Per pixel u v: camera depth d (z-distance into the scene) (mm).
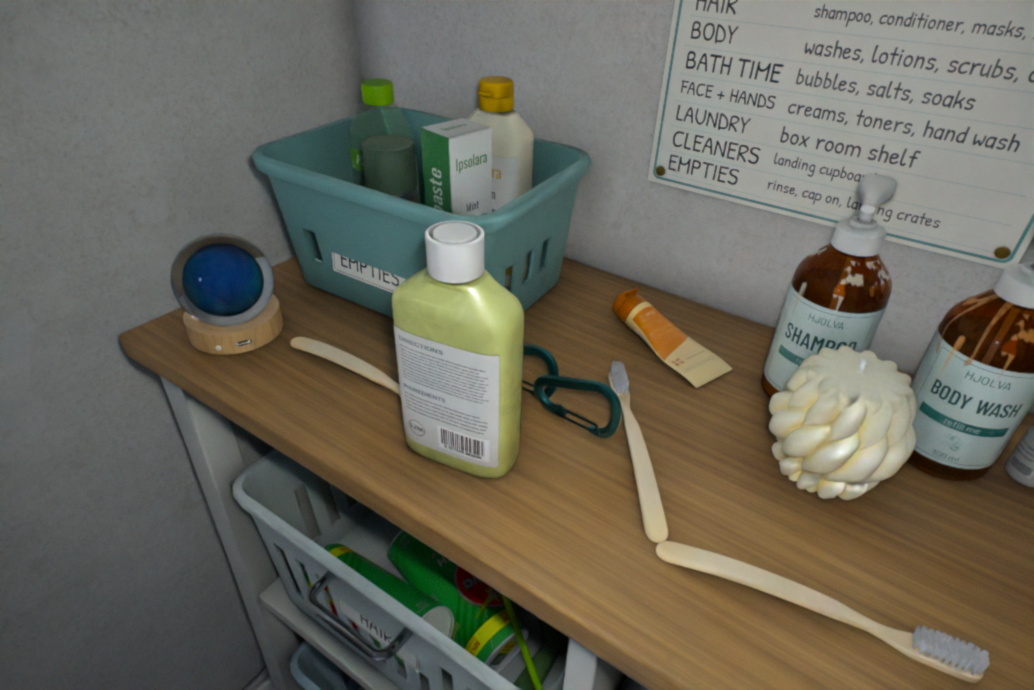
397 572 808
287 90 705
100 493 692
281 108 707
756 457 479
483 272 389
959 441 445
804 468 437
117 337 646
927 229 513
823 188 541
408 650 613
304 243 612
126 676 812
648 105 595
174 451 749
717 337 606
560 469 462
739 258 614
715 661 352
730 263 622
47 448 630
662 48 565
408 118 704
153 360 558
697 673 347
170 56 597
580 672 435
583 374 553
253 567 767
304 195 570
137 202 617
